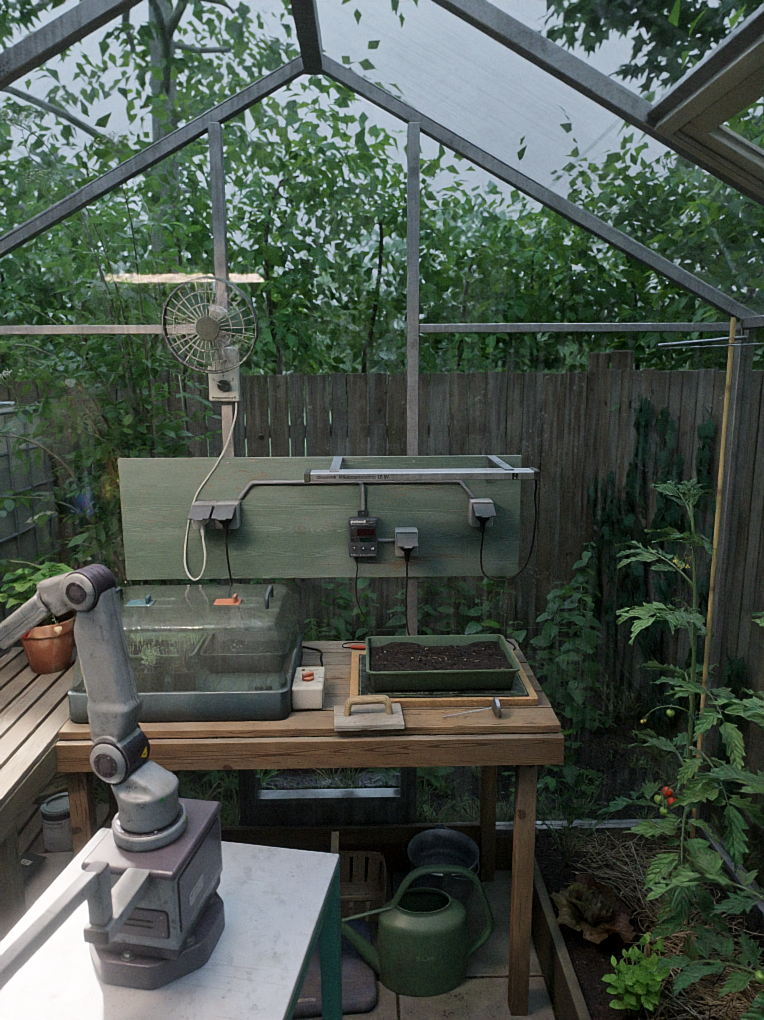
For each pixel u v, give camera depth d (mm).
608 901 1918
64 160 4721
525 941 1786
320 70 1915
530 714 1722
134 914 1176
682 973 1489
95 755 1215
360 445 3884
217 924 1283
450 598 3730
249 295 3968
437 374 3818
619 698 3569
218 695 1679
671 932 1749
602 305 4447
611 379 3698
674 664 2975
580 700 2507
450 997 1883
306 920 1338
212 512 2045
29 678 1936
